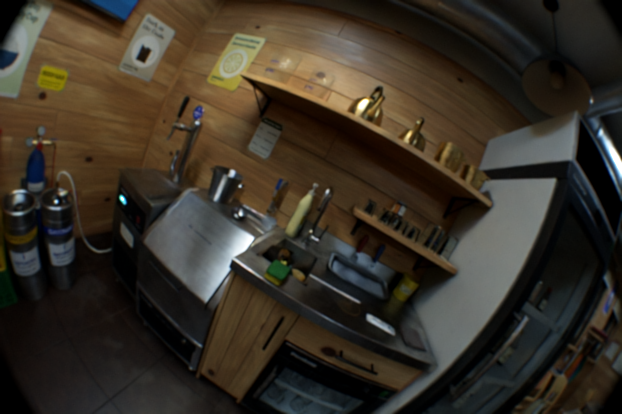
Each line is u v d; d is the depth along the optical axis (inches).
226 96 45.69
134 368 22.84
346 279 32.60
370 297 31.98
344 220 42.49
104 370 17.29
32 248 13.12
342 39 39.02
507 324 14.33
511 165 24.18
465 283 24.97
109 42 22.79
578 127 10.24
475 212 31.01
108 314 28.04
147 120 47.65
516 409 31.51
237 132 45.72
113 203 47.04
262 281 23.09
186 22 38.84
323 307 23.62
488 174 30.85
